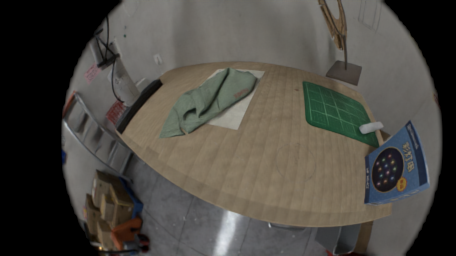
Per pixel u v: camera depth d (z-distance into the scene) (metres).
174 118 0.252
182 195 0.899
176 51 0.414
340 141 0.207
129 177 0.927
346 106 0.269
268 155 0.198
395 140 0.083
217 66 0.426
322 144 0.205
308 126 0.230
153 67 0.516
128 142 0.225
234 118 0.245
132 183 0.889
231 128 0.230
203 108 0.223
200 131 0.230
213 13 0.233
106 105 0.486
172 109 0.265
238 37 0.340
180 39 0.345
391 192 0.064
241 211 0.149
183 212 0.808
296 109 0.258
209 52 0.424
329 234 0.496
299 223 0.133
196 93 0.246
